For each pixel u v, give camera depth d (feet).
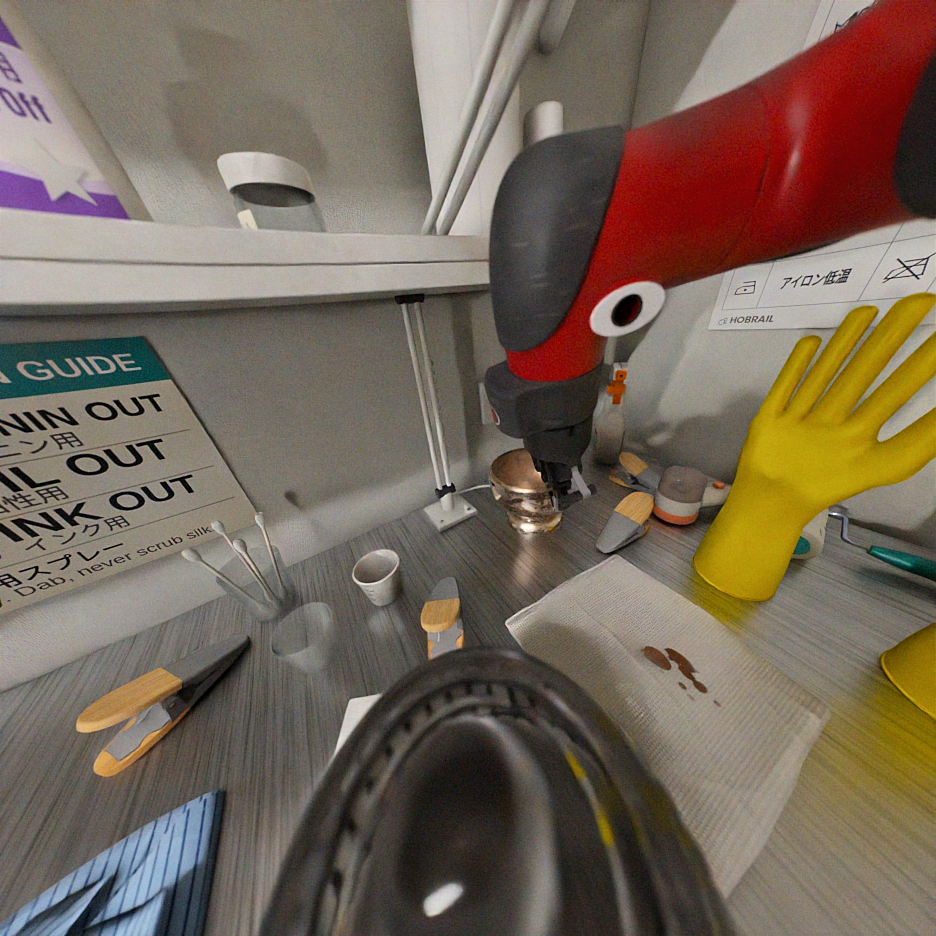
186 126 0.929
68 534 1.116
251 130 0.990
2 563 1.071
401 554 1.548
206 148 0.958
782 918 0.639
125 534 1.193
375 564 1.358
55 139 0.648
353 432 1.505
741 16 1.325
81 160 0.668
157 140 0.913
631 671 0.937
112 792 0.898
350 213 1.183
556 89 1.429
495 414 0.886
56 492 1.062
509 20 0.505
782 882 0.668
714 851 0.659
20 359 0.928
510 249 0.575
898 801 0.754
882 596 1.157
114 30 0.838
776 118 0.495
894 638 1.036
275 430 1.321
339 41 1.026
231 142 0.978
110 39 0.839
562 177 0.500
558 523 1.590
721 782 0.734
